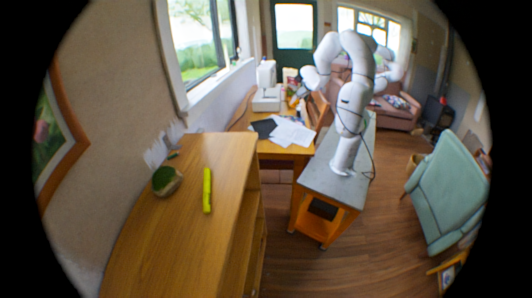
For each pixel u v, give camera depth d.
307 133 0.819
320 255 0.946
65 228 0.099
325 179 0.660
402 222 0.974
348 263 0.853
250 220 0.561
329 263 0.886
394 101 1.759
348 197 0.575
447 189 0.525
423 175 0.837
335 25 1.795
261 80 0.904
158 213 0.290
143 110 0.344
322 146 0.831
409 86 2.097
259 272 0.830
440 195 0.595
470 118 0.971
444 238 0.453
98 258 0.158
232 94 1.076
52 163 0.091
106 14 0.121
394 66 0.707
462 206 0.345
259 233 0.780
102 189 0.219
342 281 0.759
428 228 0.677
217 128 0.868
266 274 0.878
